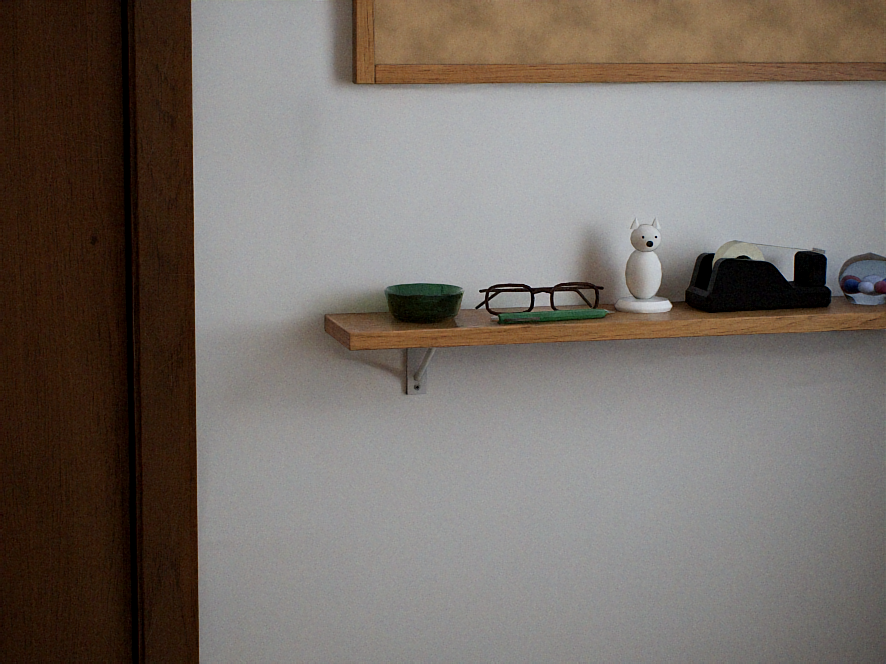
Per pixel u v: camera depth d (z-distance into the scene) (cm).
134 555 225.2
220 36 216.6
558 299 230.7
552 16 224.2
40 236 216.3
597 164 229.4
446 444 230.0
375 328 215.0
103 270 218.5
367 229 223.9
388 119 222.6
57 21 213.3
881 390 242.8
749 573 242.1
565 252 230.1
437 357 228.2
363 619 230.8
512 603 235.0
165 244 217.2
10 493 219.7
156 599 223.2
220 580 225.8
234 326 221.8
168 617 223.6
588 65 225.3
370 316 222.5
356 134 222.0
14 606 221.7
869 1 233.4
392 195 224.0
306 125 220.4
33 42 213.0
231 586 226.3
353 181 222.7
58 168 215.7
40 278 217.0
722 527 240.3
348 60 220.5
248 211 220.3
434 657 233.6
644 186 231.3
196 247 219.4
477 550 233.0
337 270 223.8
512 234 228.2
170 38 213.8
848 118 236.3
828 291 230.3
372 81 219.5
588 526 236.0
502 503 232.8
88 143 216.0
